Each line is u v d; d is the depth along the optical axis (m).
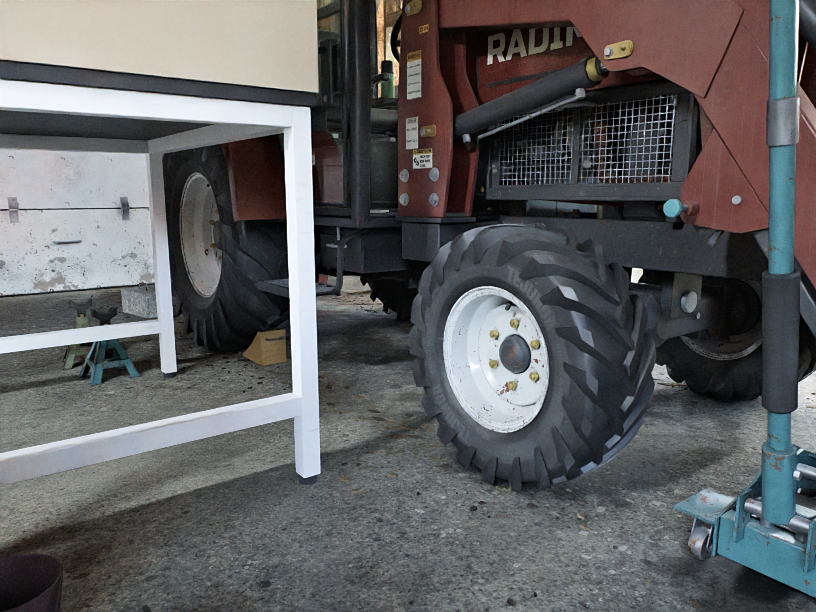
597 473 1.566
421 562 1.189
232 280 2.395
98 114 1.134
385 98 3.294
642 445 1.739
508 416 1.496
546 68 1.623
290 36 1.302
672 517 1.353
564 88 1.427
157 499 1.435
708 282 2.016
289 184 1.391
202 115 1.233
